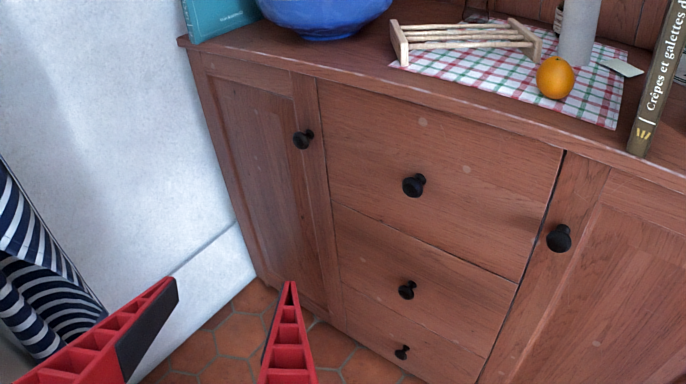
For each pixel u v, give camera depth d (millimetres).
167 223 994
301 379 101
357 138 623
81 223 786
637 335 470
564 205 453
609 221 427
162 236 993
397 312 847
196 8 679
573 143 393
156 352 1078
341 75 553
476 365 768
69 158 719
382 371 1060
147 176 899
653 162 343
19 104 596
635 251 415
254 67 684
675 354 439
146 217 933
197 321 1188
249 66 691
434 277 694
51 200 710
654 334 449
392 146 586
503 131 456
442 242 632
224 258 1200
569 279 515
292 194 842
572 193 437
